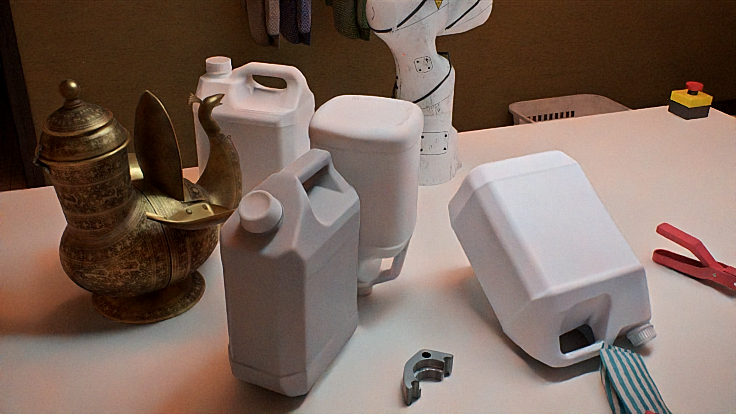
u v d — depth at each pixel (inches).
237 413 34.06
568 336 39.82
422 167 55.78
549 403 35.12
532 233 37.44
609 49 150.65
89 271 37.58
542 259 36.69
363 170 36.62
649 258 47.34
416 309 41.75
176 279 40.36
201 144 48.66
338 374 36.64
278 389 33.72
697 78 163.55
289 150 47.42
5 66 108.90
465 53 138.17
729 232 50.69
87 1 109.60
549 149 63.26
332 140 36.31
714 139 66.20
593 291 36.68
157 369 36.68
